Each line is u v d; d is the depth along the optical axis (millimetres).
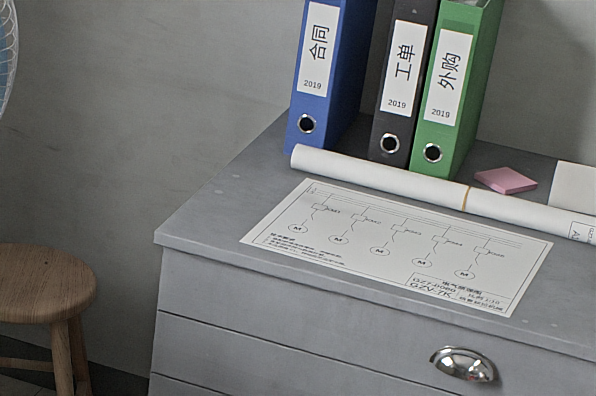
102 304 3290
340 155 2557
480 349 2222
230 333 2376
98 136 3107
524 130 2757
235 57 2912
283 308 2319
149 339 3283
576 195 2541
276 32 2857
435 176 2561
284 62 2878
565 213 2439
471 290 2258
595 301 2266
